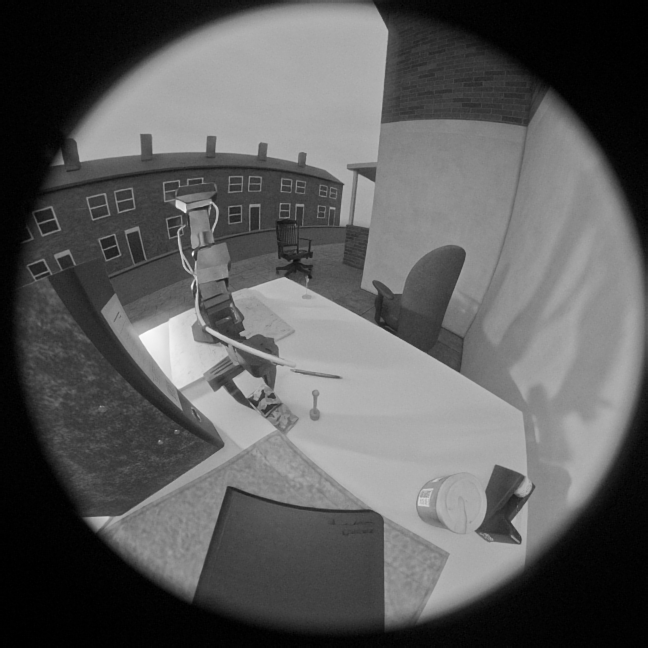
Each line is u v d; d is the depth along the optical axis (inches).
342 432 10.90
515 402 13.01
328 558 2.52
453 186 44.14
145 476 2.76
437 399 13.19
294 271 115.79
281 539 3.18
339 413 12.37
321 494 6.48
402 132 42.51
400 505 5.55
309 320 22.95
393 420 11.75
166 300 76.45
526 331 17.18
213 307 8.29
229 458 7.50
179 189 7.13
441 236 60.07
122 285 103.02
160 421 3.90
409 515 4.81
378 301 42.69
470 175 36.08
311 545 3.10
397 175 58.52
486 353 33.73
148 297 78.03
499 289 38.13
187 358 13.69
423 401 13.18
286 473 7.52
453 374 15.83
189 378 11.78
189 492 4.22
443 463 7.65
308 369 16.11
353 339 20.45
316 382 14.90
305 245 225.74
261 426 10.45
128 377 2.67
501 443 7.35
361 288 106.58
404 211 66.75
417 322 37.04
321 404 12.99
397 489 6.63
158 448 3.70
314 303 26.85
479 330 48.34
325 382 15.00
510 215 32.16
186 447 5.28
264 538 3.05
